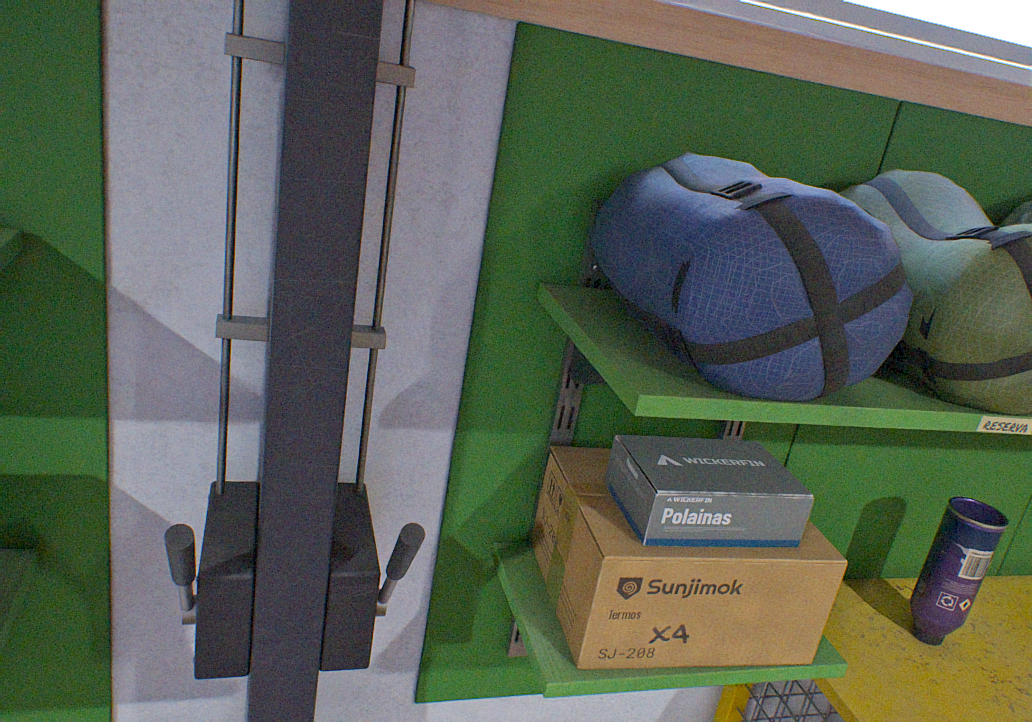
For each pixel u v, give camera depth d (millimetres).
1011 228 726
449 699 1093
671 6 823
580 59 813
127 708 968
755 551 830
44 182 724
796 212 619
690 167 759
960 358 715
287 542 717
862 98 918
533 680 1123
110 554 887
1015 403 739
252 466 893
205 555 741
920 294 728
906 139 955
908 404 733
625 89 838
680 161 771
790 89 889
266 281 820
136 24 704
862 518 1181
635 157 869
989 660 1095
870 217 644
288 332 645
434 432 940
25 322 764
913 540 1229
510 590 918
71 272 758
